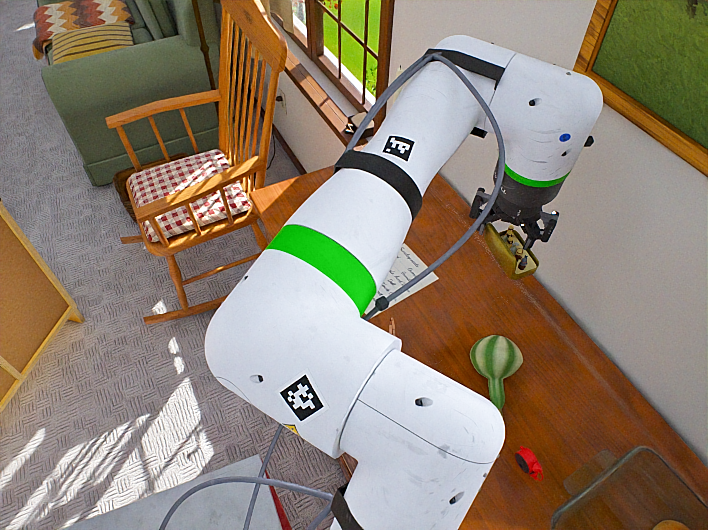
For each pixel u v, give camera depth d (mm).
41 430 1718
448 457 382
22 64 3286
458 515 402
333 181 525
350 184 512
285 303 445
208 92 1881
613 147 815
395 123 568
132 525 803
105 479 1619
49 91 2067
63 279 2140
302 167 2531
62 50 2334
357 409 406
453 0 1043
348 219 487
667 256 794
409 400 401
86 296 2085
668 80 677
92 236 2301
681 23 629
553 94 569
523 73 582
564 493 810
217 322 459
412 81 603
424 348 981
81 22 2674
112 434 1716
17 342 1674
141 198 1812
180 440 1708
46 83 2060
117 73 2151
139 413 1766
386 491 399
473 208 833
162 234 1639
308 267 461
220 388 1833
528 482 821
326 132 2044
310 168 2431
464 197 1283
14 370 1668
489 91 596
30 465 1641
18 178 2553
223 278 2155
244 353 433
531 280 1091
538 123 584
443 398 404
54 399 1792
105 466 1646
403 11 1226
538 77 577
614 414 897
